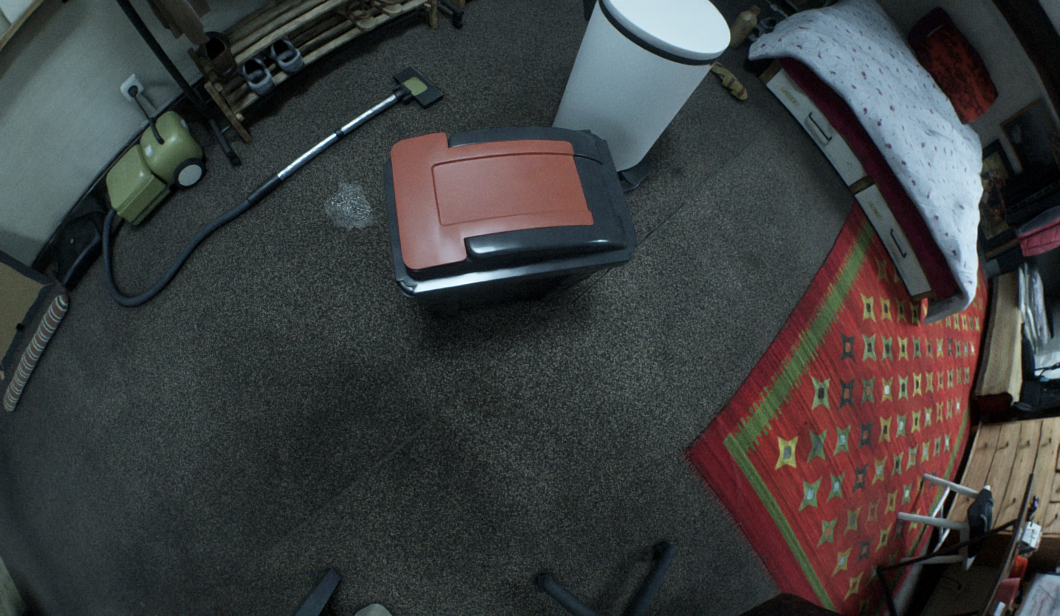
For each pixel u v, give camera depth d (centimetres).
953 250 94.6
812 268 125.2
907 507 112.6
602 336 111.5
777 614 48.5
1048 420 61.5
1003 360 110.3
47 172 71.5
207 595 83.8
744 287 119.6
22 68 37.3
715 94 135.1
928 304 126.4
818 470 110.9
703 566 101.8
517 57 127.2
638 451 106.7
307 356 102.2
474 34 127.7
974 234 99.2
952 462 120.7
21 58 34.6
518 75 125.5
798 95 128.9
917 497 114.1
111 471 86.2
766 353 115.9
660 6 62.9
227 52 77.7
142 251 100.9
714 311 116.7
